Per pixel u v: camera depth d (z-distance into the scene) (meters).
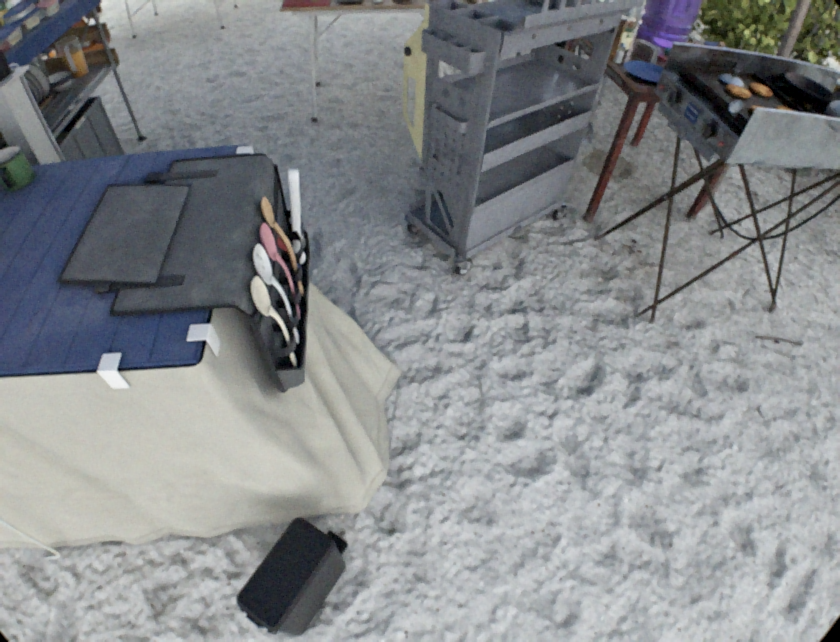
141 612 1.149
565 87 1.719
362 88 3.228
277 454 0.999
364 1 2.381
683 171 2.687
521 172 1.953
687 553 1.300
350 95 3.149
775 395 1.672
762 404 1.645
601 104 3.217
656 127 3.043
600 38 1.623
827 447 1.523
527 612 1.201
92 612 1.131
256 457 0.982
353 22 4.202
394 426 1.554
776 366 1.762
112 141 2.468
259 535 1.311
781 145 1.259
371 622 1.177
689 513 1.381
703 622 1.169
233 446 0.926
